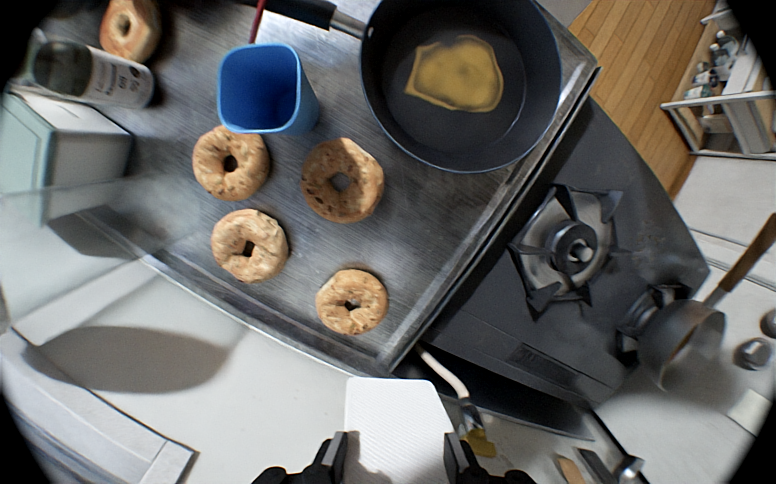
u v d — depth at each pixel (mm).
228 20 214
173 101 237
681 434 362
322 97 248
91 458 128
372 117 257
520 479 88
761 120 584
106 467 131
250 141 234
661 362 312
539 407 491
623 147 310
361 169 246
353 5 218
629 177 325
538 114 234
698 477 285
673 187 1123
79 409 113
